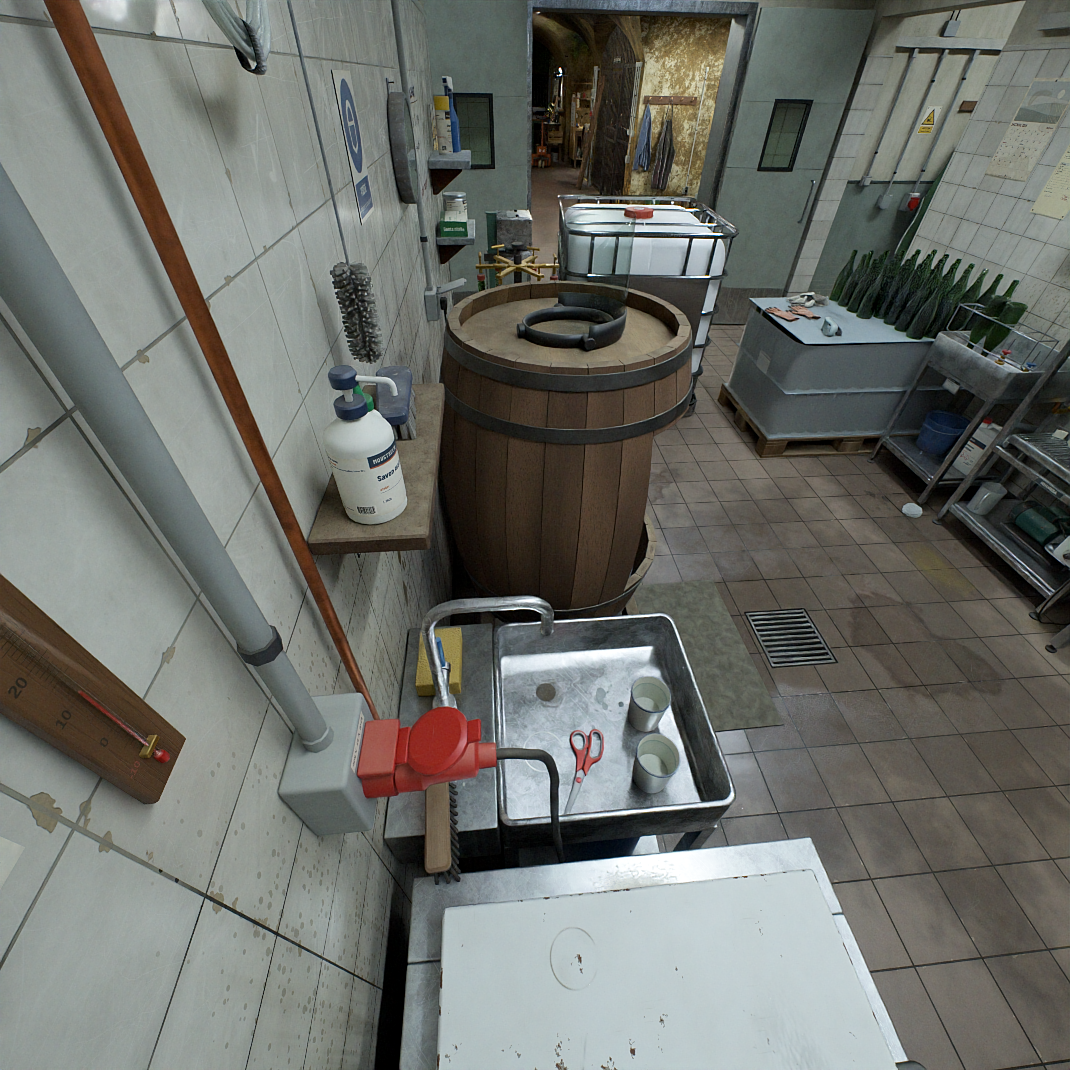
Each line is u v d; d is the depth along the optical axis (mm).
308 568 521
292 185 590
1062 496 2159
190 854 344
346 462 530
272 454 501
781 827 1636
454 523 1352
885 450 3305
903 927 1446
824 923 704
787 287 4874
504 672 1222
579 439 993
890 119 4128
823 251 4784
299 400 578
